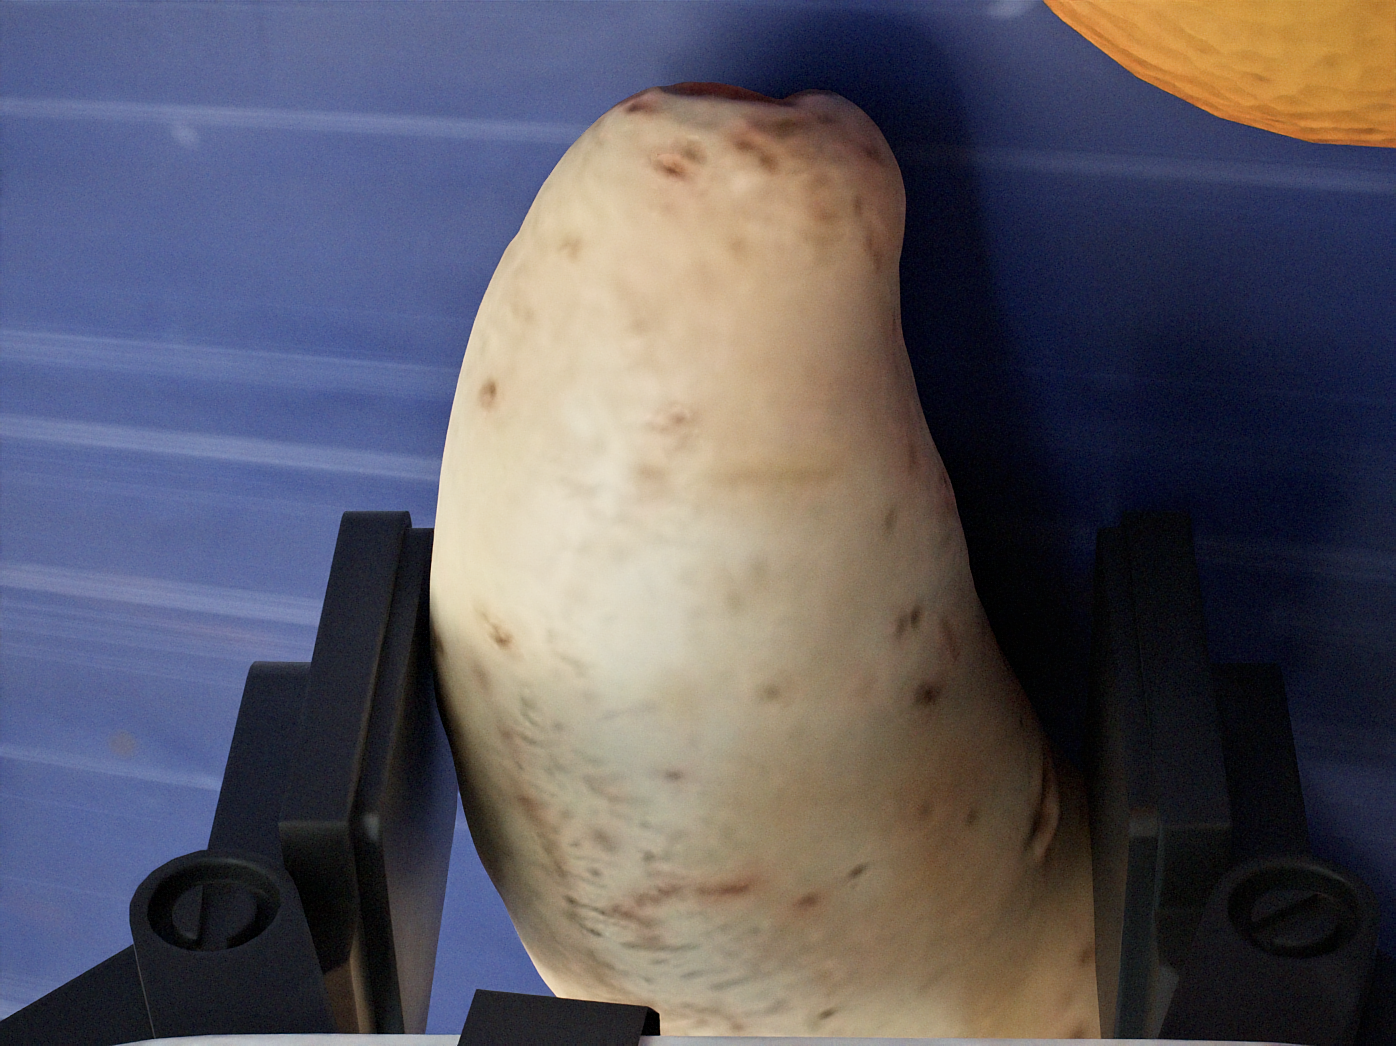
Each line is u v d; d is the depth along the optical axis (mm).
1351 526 255
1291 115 186
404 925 240
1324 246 240
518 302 236
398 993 237
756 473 228
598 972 249
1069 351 255
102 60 274
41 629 323
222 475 299
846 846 241
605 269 230
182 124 275
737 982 245
